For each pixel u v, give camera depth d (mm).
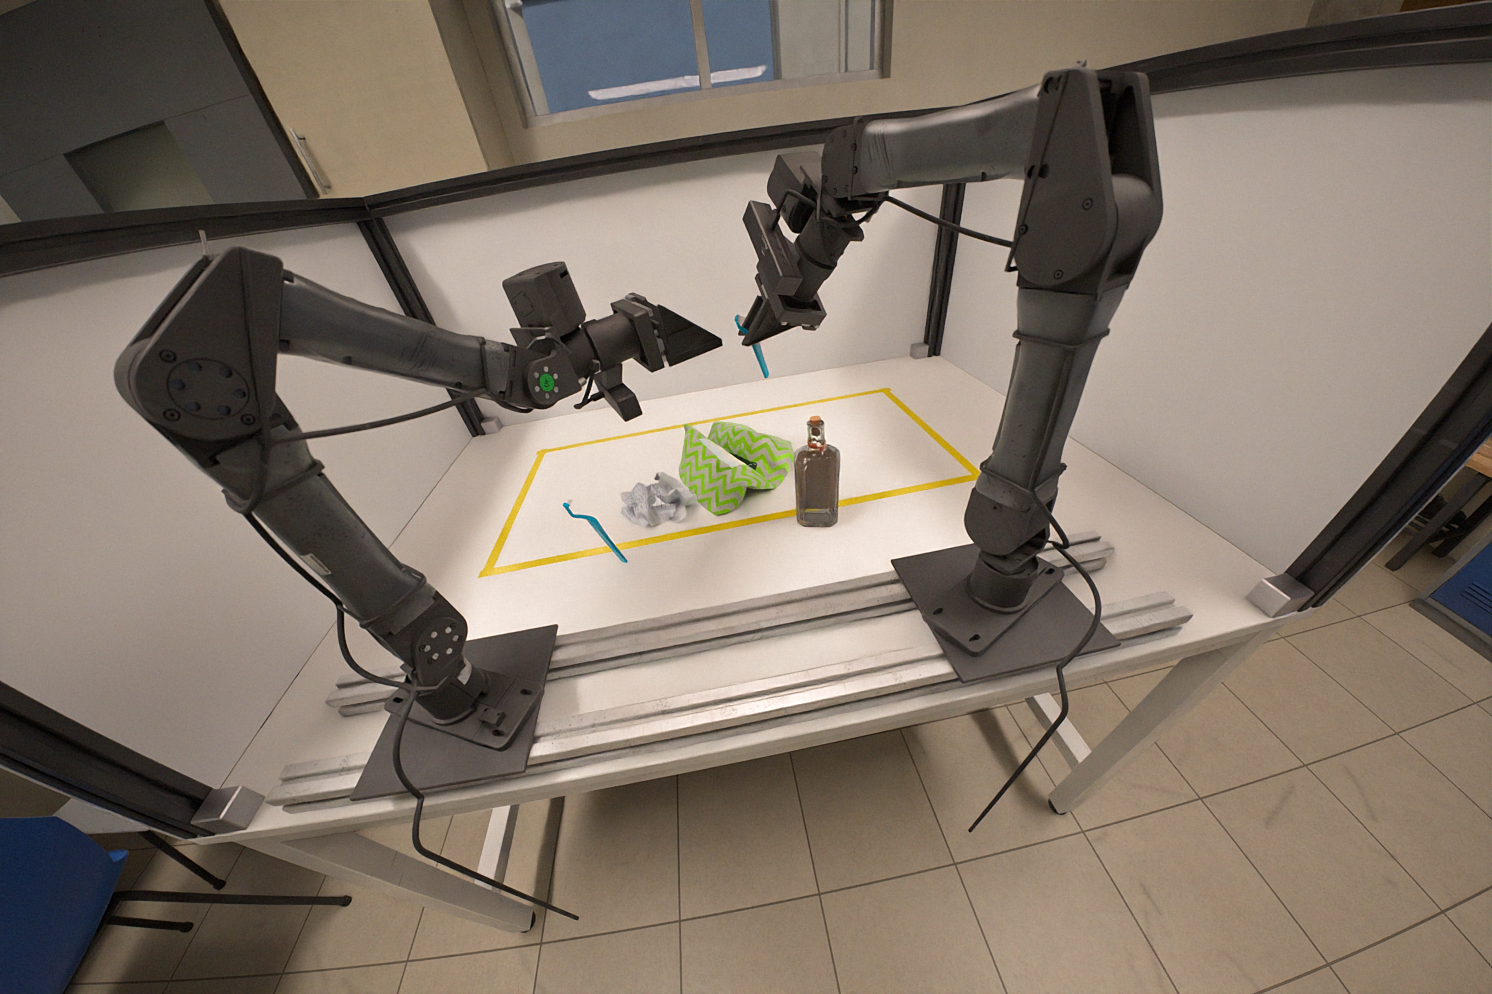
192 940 963
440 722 448
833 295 1139
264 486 272
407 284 948
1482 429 325
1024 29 1454
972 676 435
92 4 972
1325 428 453
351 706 528
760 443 846
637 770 455
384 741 454
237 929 980
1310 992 694
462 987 876
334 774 442
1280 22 1475
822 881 962
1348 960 713
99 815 777
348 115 1158
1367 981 684
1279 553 521
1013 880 914
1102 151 239
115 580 415
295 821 438
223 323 236
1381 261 378
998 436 399
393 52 1094
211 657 494
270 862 1099
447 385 380
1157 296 617
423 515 900
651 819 1105
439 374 368
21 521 350
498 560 750
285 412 281
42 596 357
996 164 298
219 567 522
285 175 1300
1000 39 1467
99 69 1056
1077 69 227
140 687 420
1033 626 470
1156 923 819
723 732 454
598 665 540
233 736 501
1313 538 482
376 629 364
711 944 898
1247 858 869
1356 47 336
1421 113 323
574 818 1126
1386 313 383
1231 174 489
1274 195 453
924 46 1462
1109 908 851
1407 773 920
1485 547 1056
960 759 1125
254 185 1300
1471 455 343
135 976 905
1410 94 326
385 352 327
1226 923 796
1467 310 327
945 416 959
